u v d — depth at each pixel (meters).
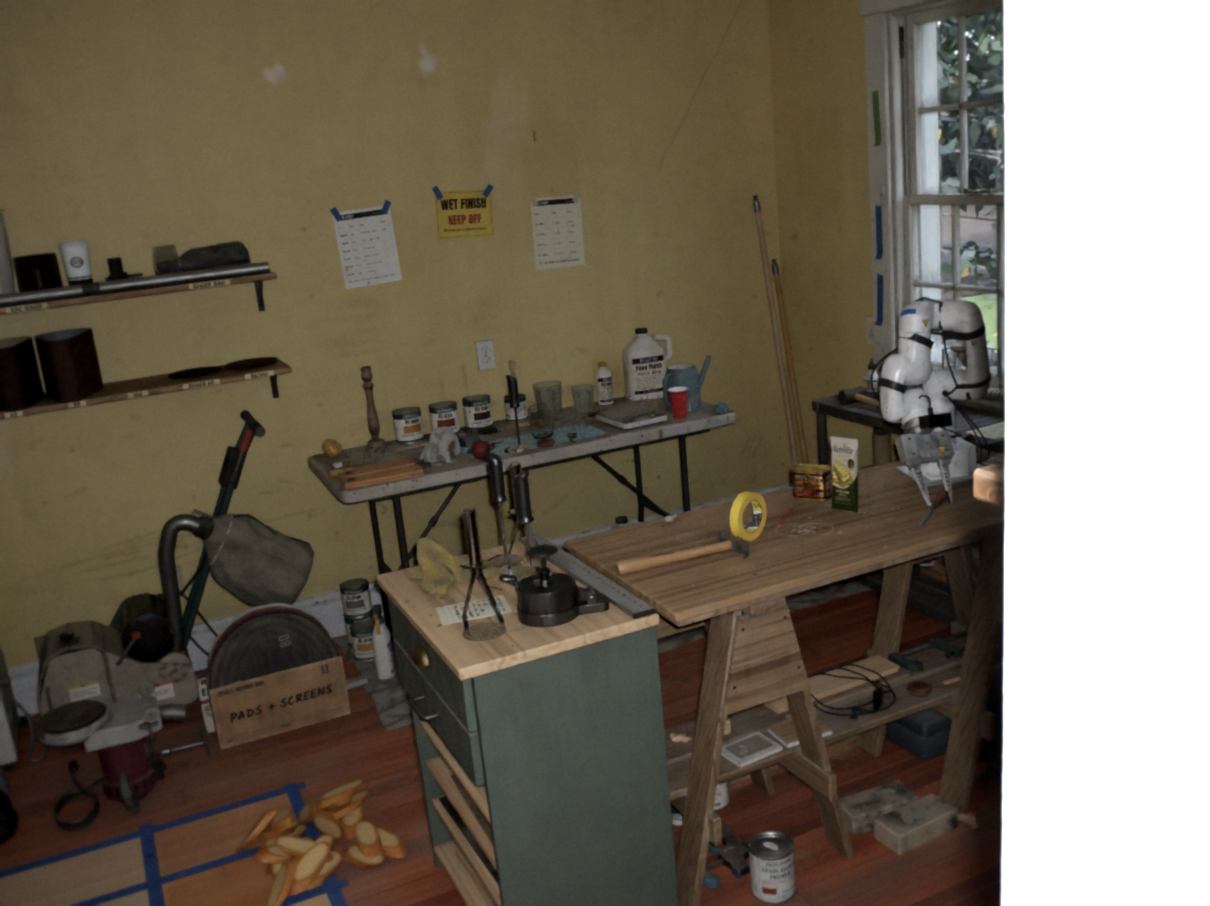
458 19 4.100
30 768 3.520
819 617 4.113
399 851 2.894
